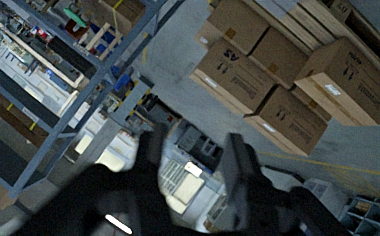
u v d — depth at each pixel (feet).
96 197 0.364
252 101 5.411
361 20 4.239
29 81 28.910
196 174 30.834
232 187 0.475
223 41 5.336
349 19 4.408
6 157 5.027
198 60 11.349
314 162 13.143
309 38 4.958
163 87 21.533
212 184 31.962
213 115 18.754
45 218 0.303
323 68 4.256
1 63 28.378
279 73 5.338
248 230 0.325
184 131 30.960
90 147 21.955
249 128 15.619
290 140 5.473
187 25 9.065
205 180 32.010
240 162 0.472
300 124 5.521
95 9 5.492
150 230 0.302
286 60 5.374
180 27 9.564
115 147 30.301
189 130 29.386
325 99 4.824
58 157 5.705
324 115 5.480
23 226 0.286
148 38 6.108
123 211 0.413
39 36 20.812
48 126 4.340
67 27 15.612
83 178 0.372
